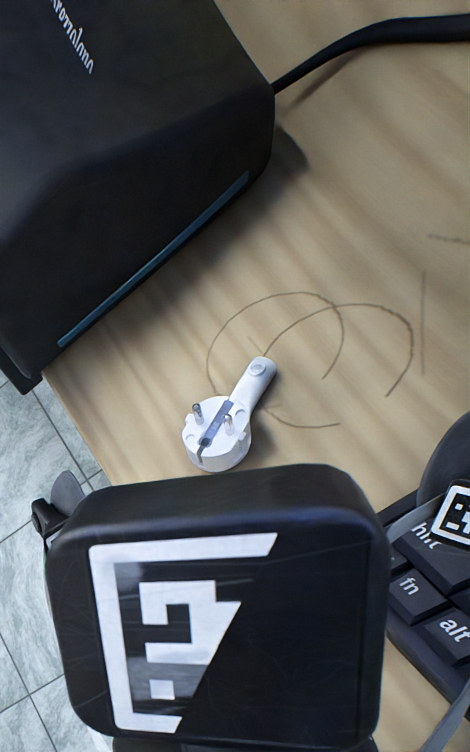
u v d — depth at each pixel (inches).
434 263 12.93
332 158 14.22
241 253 14.72
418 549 11.23
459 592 11.13
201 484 4.02
